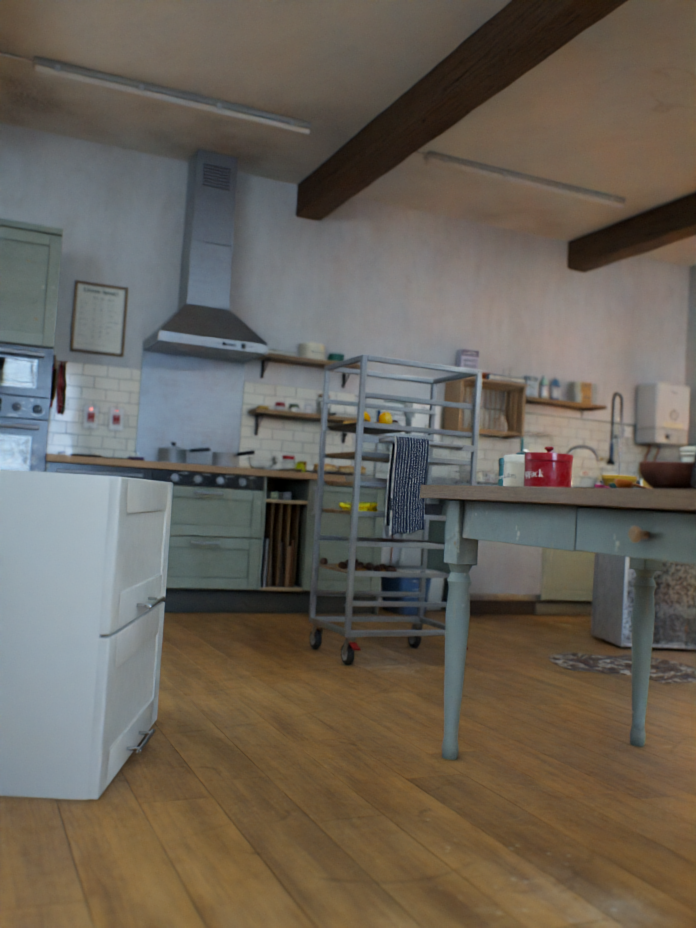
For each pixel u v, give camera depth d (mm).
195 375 5987
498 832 2040
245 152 5772
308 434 6302
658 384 7248
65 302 5668
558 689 3742
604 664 4410
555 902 1690
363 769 2459
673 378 7667
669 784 2490
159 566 2756
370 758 2569
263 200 6208
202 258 5751
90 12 4173
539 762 2632
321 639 4348
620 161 5546
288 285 6272
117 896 1605
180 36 4345
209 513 5416
